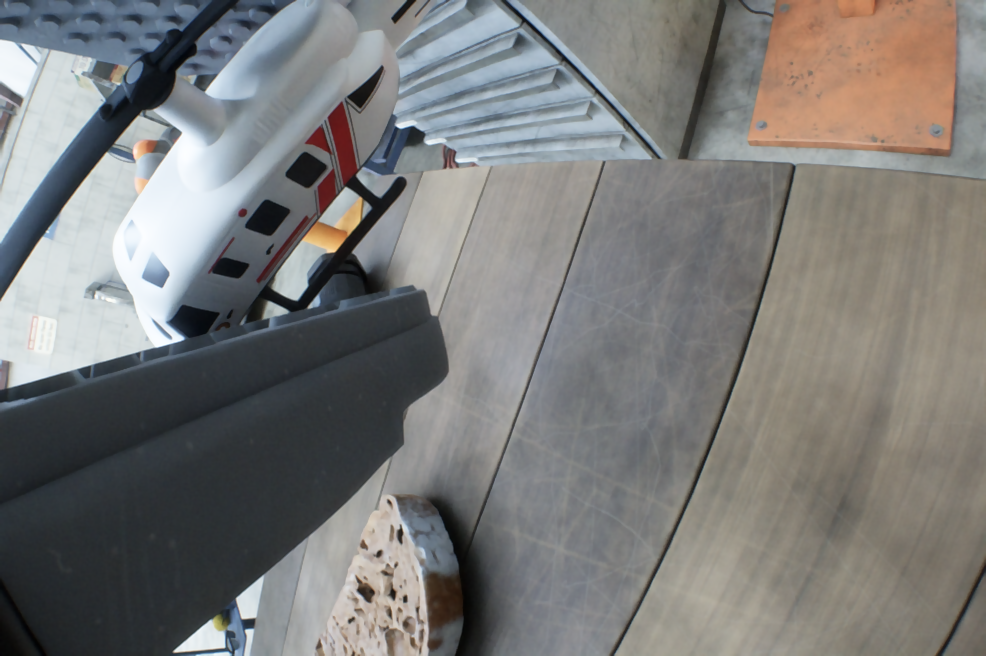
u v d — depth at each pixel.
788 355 0.078
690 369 0.093
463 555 0.130
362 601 0.140
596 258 0.119
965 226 0.058
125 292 3.335
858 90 0.731
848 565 0.061
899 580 0.055
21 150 2.517
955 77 0.603
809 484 0.070
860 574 0.059
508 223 0.150
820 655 0.059
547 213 0.137
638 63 0.840
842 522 0.064
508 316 0.139
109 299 3.021
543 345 0.126
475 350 0.147
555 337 0.124
